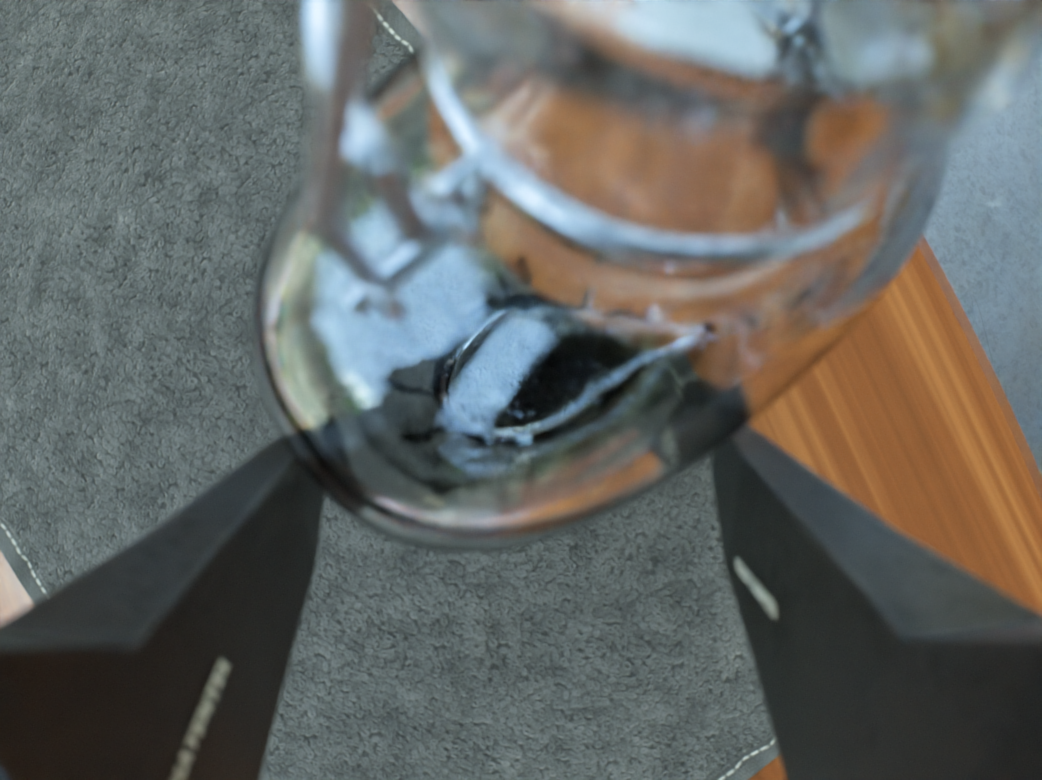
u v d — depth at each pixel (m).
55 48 0.239
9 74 0.238
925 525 0.227
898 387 0.231
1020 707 0.054
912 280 0.234
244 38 0.238
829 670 0.087
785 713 0.099
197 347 0.228
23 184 0.234
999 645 0.058
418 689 0.219
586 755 0.216
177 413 0.226
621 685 0.218
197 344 0.228
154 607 0.077
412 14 0.242
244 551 0.095
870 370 0.231
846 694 0.083
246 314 0.229
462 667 0.219
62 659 0.059
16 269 0.231
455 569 0.221
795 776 0.096
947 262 0.383
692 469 0.224
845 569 0.084
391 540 0.222
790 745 0.098
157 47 0.238
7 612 0.224
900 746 0.072
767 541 0.104
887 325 0.232
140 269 0.231
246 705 0.095
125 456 0.225
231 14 0.239
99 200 0.233
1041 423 0.375
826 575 0.088
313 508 0.119
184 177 0.233
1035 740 0.051
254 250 0.231
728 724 0.218
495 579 0.221
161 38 0.238
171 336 0.229
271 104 0.236
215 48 0.238
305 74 0.237
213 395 0.227
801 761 0.094
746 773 0.216
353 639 0.220
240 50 0.238
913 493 0.228
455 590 0.221
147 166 0.234
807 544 0.092
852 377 0.231
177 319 0.229
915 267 0.234
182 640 0.080
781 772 0.219
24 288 0.230
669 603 0.220
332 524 0.223
